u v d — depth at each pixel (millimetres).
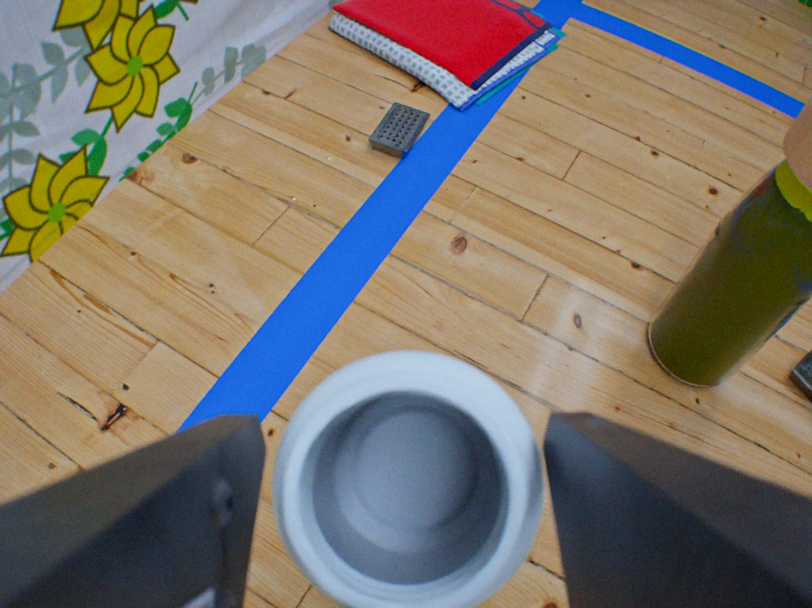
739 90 584
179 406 359
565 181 485
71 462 334
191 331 386
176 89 454
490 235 448
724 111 561
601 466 76
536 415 374
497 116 521
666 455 71
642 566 61
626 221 468
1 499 317
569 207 470
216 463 79
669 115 547
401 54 533
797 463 368
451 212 457
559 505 96
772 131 554
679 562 52
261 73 529
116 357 372
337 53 552
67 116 373
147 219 432
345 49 557
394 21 555
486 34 555
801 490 358
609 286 432
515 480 89
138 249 417
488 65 540
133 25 384
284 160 473
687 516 51
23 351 368
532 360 395
